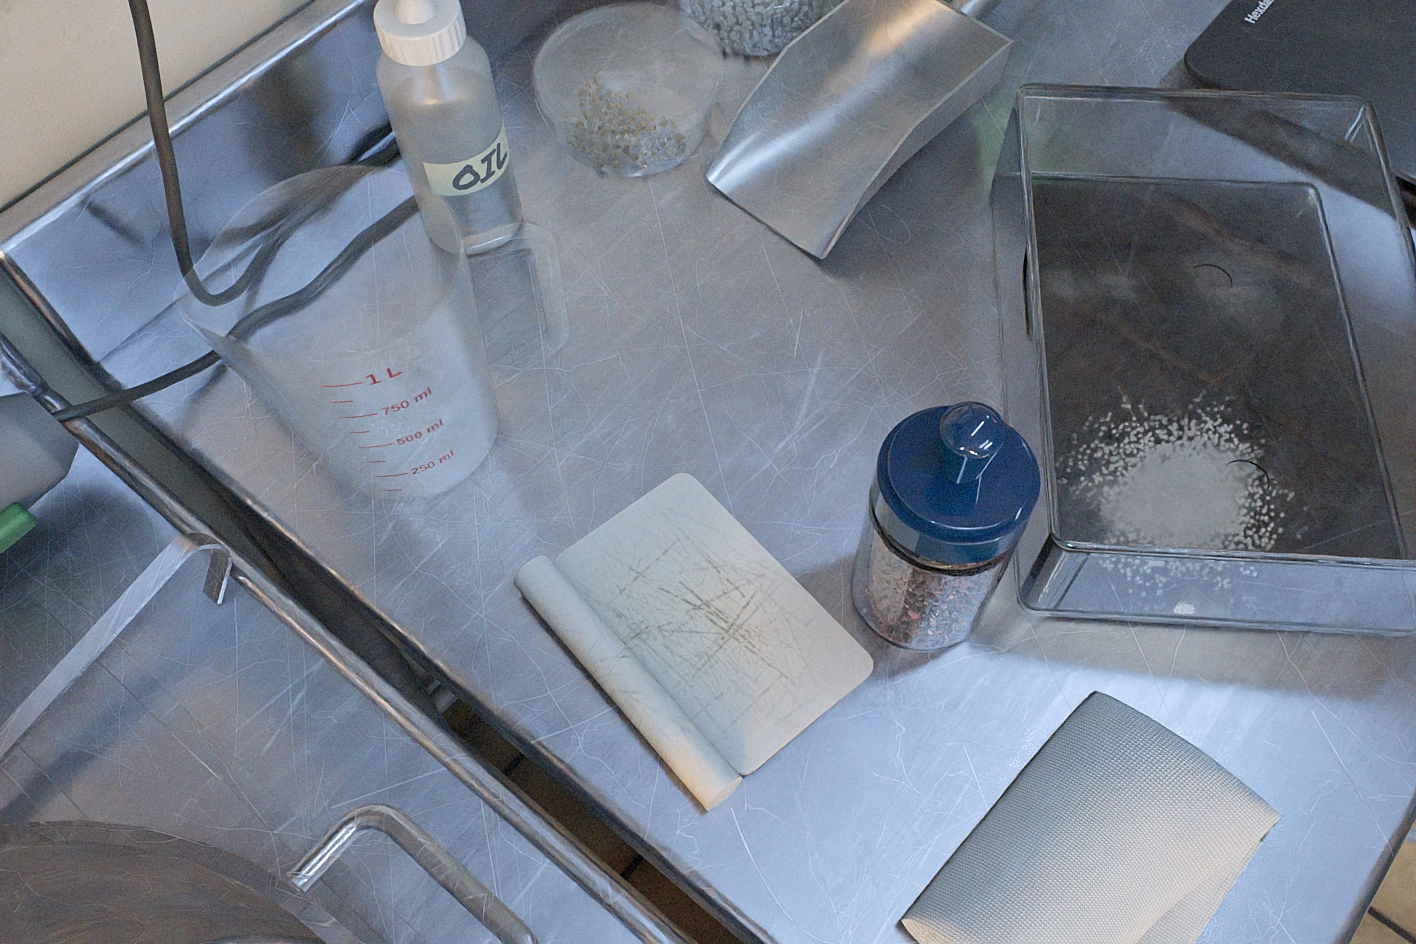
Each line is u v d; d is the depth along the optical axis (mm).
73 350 652
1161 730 534
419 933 515
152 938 480
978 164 738
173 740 559
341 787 547
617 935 514
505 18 771
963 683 570
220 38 644
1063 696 566
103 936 459
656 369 663
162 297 677
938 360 664
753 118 722
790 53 711
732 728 552
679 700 558
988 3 738
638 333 675
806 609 586
